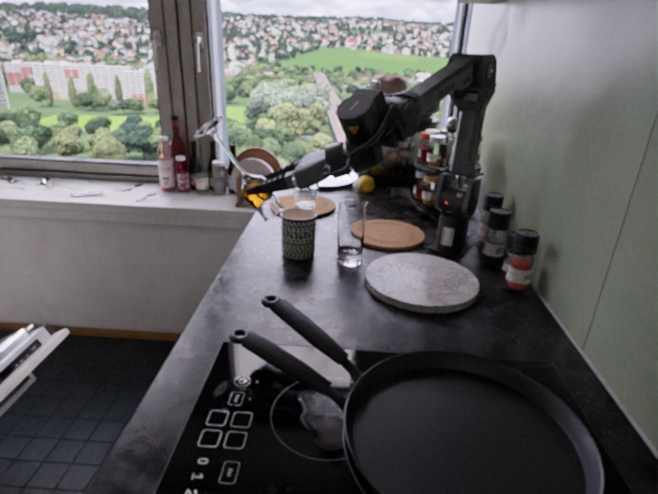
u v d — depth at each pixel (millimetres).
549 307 864
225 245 2005
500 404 587
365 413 563
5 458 1568
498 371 627
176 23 1955
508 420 562
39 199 1953
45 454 1589
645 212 603
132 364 2044
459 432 541
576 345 756
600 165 718
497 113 1241
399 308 846
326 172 696
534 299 897
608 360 667
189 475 505
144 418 578
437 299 850
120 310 2170
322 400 619
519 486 477
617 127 678
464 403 586
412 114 743
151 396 614
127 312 2172
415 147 1483
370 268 958
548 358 725
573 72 823
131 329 2210
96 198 1994
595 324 707
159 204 1953
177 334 2196
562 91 862
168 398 612
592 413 617
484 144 1345
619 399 636
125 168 2224
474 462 503
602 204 706
